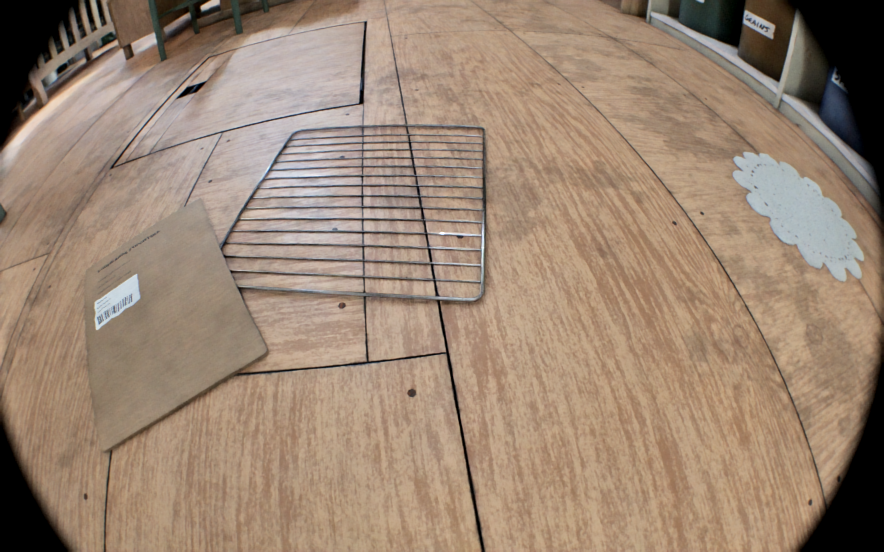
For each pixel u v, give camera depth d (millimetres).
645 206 447
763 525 198
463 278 384
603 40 945
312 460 274
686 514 224
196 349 334
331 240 425
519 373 317
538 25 1016
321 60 841
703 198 461
